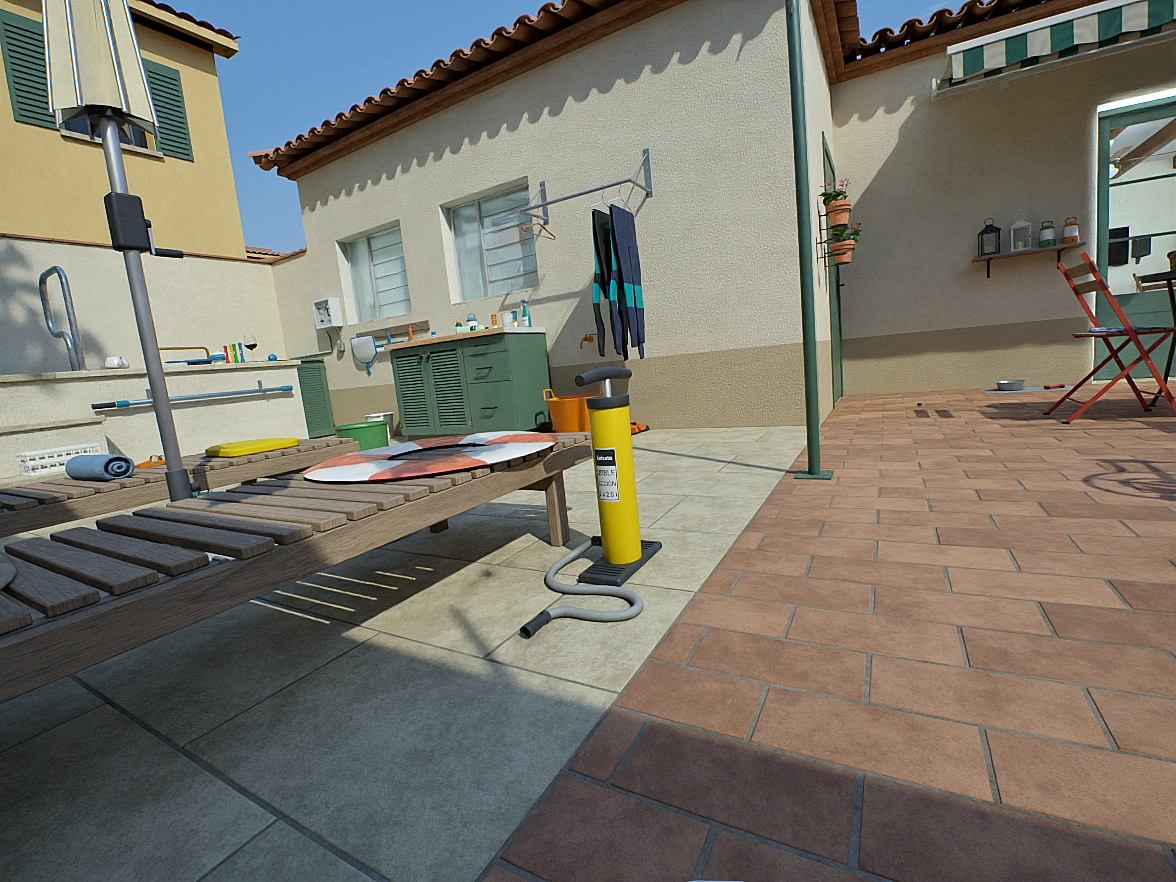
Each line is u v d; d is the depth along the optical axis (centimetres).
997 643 87.8
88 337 460.8
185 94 694.6
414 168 473.3
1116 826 53.1
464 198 455.7
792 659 90.1
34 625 60.0
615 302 342.6
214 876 58.1
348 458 149.5
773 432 331.5
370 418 515.1
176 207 687.1
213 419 371.5
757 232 340.8
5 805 71.0
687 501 194.8
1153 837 51.3
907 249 461.2
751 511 175.1
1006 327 436.0
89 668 109.4
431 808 65.7
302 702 91.2
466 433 425.2
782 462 243.7
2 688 55.3
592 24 358.3
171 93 678.5
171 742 83.2
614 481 131.8
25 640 57.1
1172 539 119.4
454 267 483.8
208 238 721.4
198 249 710.5
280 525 89.1
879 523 151.8
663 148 360.8
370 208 509.5
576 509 199.2
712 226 354.2
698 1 332.7
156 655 112.9
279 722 86.0
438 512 112.5
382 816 65.0
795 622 102.0
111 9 131.6
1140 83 369.3
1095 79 381.0
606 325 406.4
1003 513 148.6
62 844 63.8
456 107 439.2
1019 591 104.2
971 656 85.1
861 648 91.0
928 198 446.8
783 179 327.6
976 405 359.9
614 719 79.4
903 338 474.9
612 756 71.9
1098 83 380.6
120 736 85.2
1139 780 58.1
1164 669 76.1
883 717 73.7
